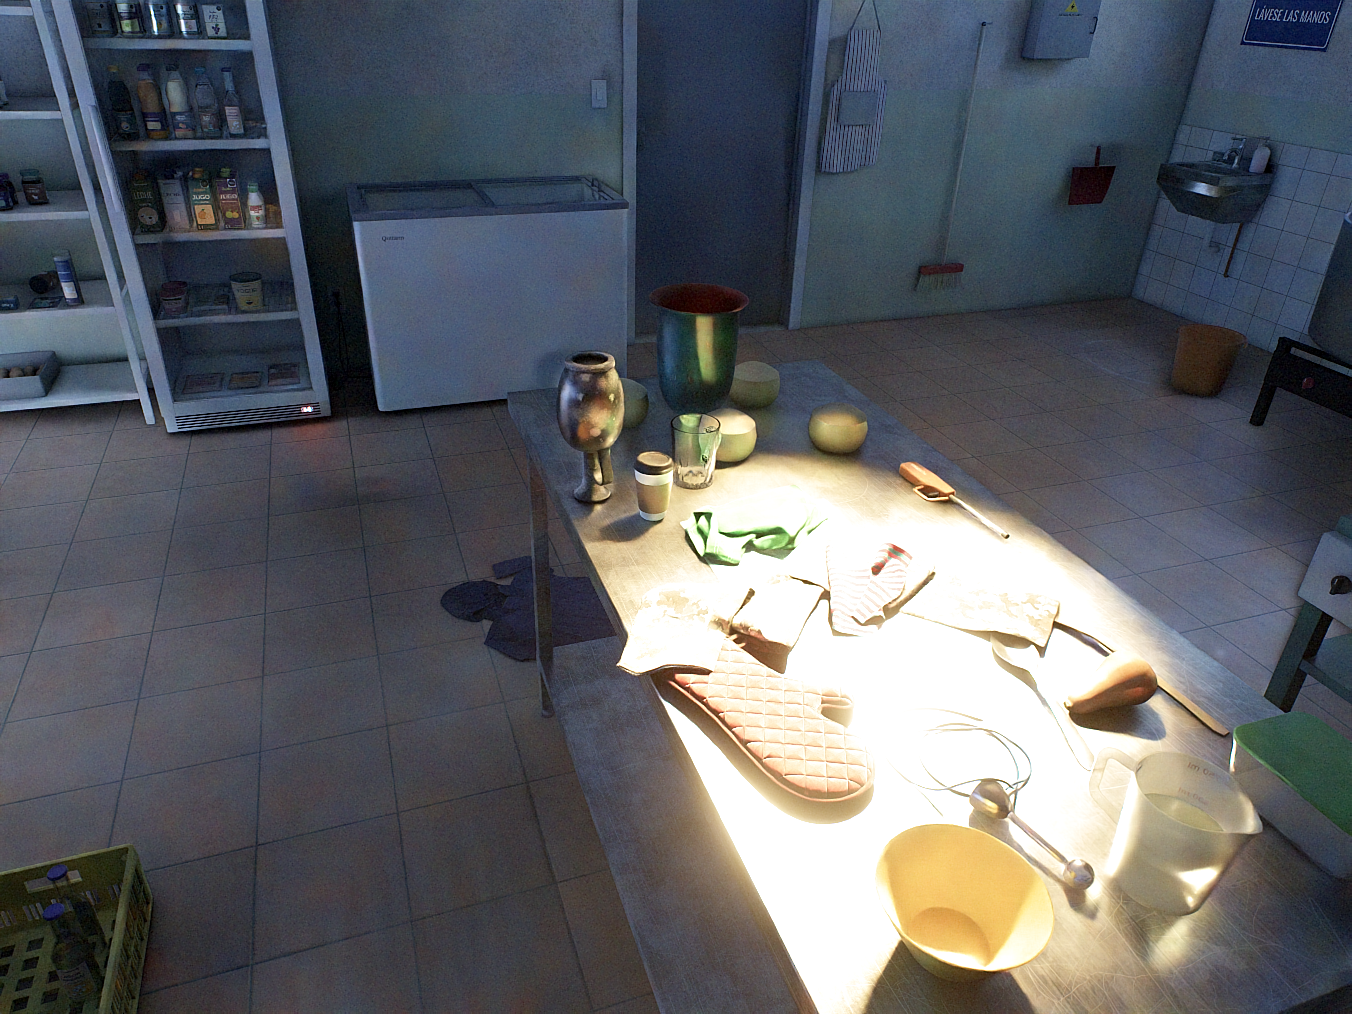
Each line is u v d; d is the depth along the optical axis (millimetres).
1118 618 1382
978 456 3891
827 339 5087
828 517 1568
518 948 1891
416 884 2015
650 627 1323
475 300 3919
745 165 4804
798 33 4581
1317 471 3854
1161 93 5292
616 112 4369
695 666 1206
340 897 1983
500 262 3879
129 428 3899
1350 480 3791
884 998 860
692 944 1685
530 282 3959
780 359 4805
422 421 4039
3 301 3591
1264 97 4936
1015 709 1203
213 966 1843
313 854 2076
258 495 3446
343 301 4359
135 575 2984
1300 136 4786
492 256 3856
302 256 3627
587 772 2036
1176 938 923
